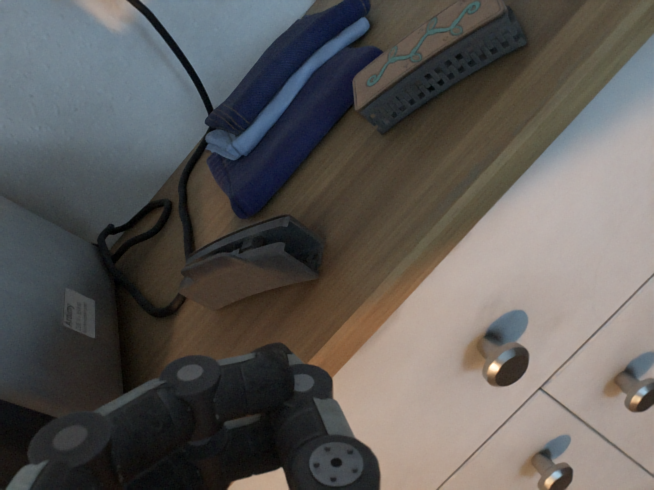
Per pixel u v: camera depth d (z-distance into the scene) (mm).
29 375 297
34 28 459
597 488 493
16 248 388
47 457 149
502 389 358
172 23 497
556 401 394
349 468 159
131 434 161
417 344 305
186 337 362
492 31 268
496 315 319
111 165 537
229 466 193
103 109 510
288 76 396
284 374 189
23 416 277
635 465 501
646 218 329
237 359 192
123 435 160
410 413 333
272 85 390
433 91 300
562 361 369
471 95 286
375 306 262
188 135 552
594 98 267
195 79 479
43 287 374
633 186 310
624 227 325
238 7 512
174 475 182
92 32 477
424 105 311
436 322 302
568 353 367
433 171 276
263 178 367
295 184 366
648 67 271
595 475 478
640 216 326
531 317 333
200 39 513
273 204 373
